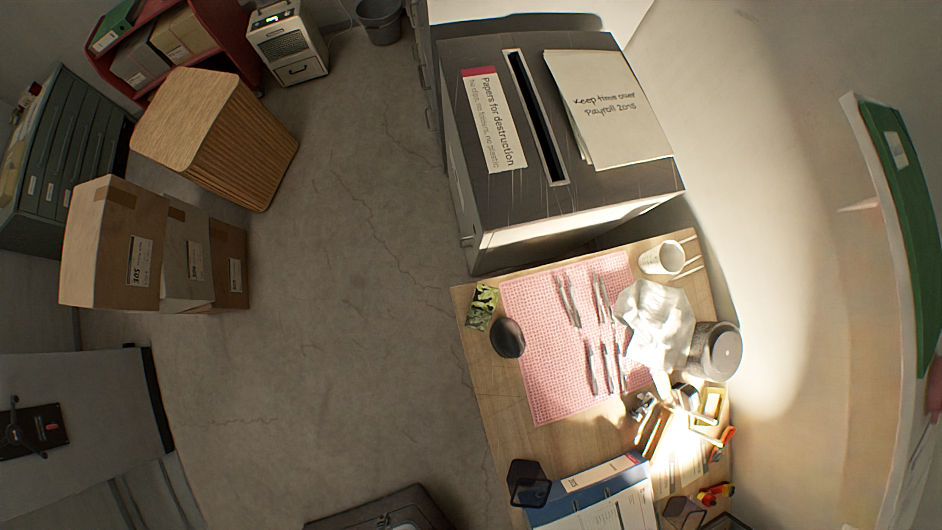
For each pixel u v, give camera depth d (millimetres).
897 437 128
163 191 1397
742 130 542
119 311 1232
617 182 590
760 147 507
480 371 673
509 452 644
